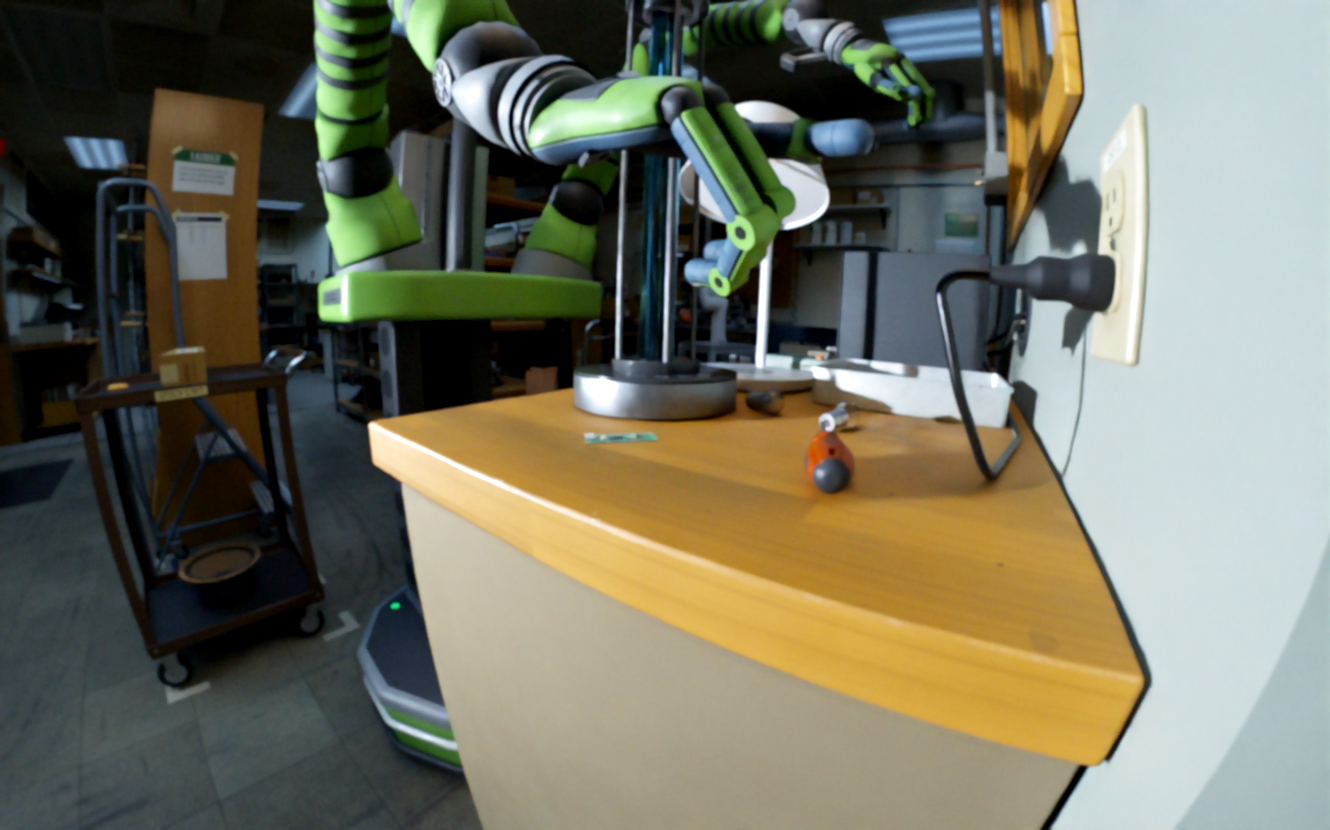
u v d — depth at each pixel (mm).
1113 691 95
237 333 1590
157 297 1293
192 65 1918
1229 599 69
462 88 242
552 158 236
